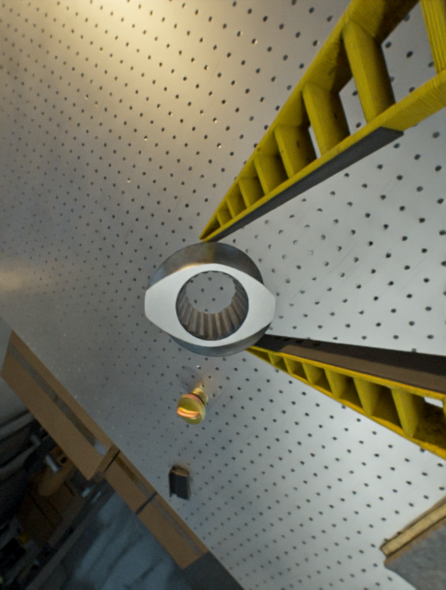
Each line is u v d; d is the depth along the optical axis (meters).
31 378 0.783
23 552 2.239
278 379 0.323
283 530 0.363
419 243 0.239
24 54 0.397
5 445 1.359
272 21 0.254
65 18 0.354
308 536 0.348
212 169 0.308
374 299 0.269
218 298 0.337
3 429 1.234
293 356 0.087
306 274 0.286
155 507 0.964
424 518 0.280
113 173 0.369
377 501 0.300
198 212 0.328
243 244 0.309
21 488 2.078
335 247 0.269
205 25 0.281
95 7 0.332
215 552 0.428
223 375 0.356
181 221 0.338
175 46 0.299
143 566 1.835
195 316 0.122
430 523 0.275
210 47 0.283
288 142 0.058
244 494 0.380
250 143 0.284
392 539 0.301
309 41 0.245
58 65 0.374
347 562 0.331
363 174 0.247
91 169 0.384
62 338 0.491
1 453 1.382
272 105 0.268
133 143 0.346
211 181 0.311
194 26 0.286
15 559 2.186
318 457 0.320
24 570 2.356
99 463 0.724
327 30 0.238
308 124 0.062
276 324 0.311
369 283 0.262
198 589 1.632
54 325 0.493
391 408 0.067
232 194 0.082
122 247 0.388
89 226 0.408
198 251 0.098
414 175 0.232
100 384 0.469
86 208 0.403
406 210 0.239
